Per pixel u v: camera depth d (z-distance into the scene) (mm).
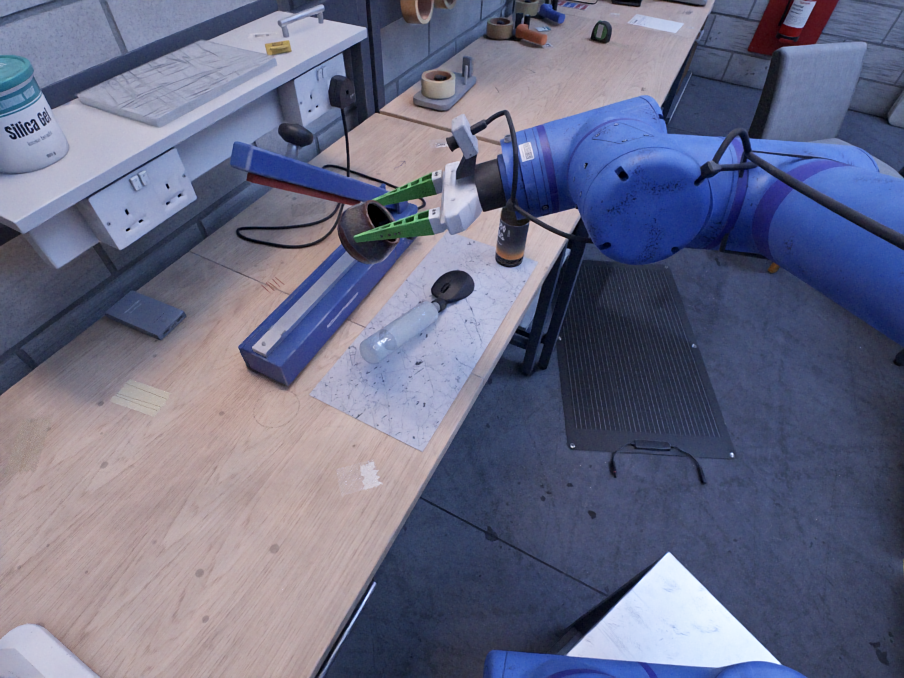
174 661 556
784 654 1321
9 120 542
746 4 3421
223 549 639
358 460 724
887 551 1500
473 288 954
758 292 2257
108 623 580
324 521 665
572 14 2070
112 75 757
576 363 1973
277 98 866
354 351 856
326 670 633
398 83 1627
